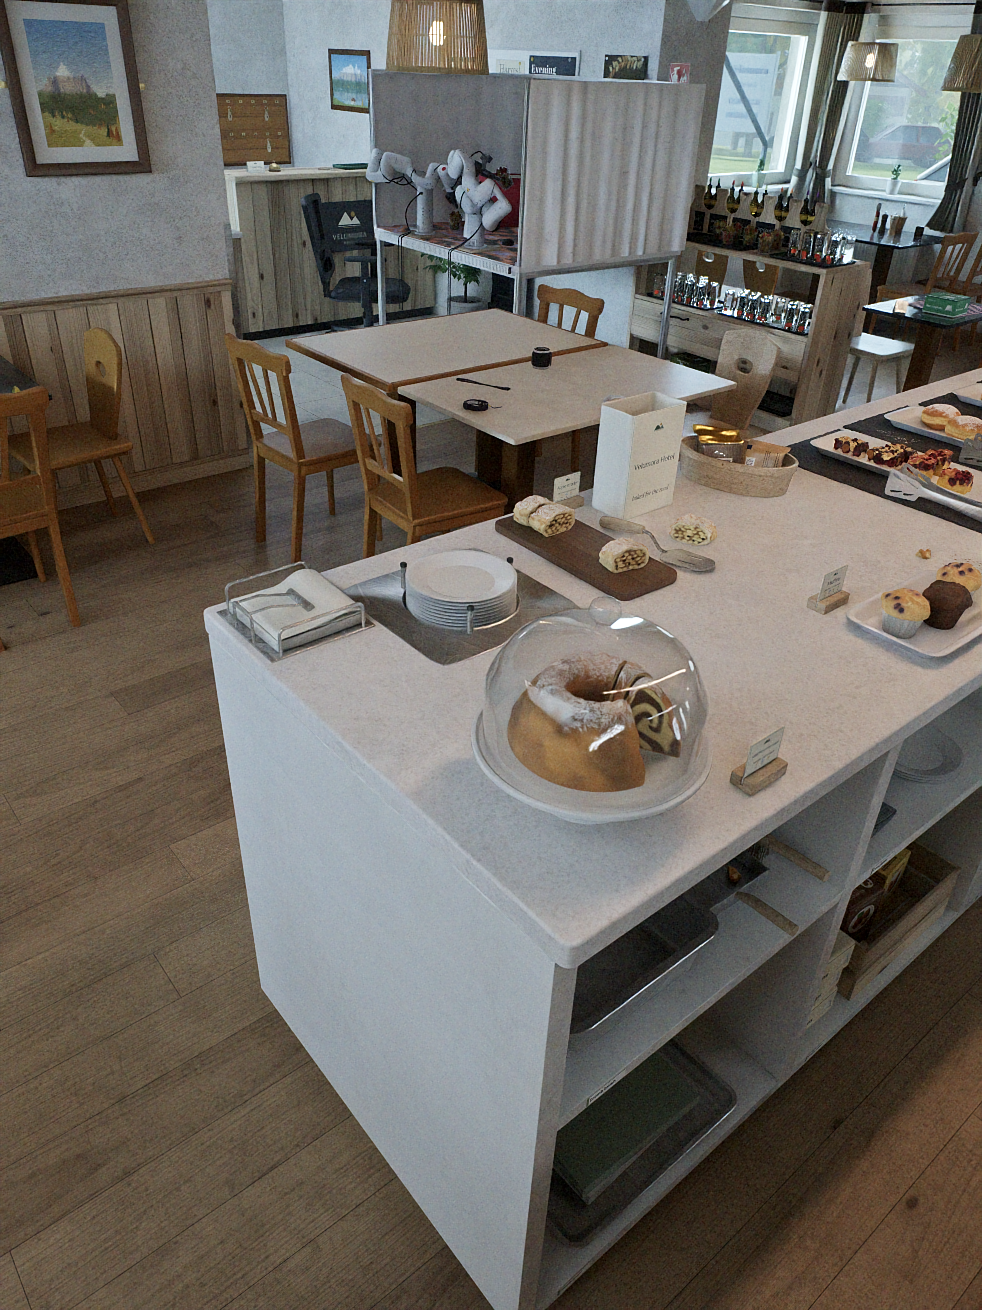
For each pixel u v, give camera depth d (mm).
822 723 1358
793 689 1430
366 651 1477
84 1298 1625
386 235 5673
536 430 3249
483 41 3741
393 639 1510
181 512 4358
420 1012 1383
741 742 1313
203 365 4473
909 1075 2043
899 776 1838
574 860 1108
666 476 1958
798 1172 1855
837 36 7566
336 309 7230
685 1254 1720
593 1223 1641
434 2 3717
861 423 2501
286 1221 1743
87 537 4105
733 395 4253
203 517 4321
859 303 5354
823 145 8066
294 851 1592
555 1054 1136
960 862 2236
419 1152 1591
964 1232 1770
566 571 1732
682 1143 1767
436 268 6788
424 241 5443
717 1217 1777
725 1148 1891
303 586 1567
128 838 2565
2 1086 1947
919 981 2256
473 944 1172
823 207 5242
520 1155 1268
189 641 3421
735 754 1290
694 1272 1695
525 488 3737
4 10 3416
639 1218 1675
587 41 5823
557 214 4836
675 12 5353
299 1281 1659
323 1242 1715
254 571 3895
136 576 3822
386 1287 1656
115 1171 1809
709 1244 1736
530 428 3264
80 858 2497
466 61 3983
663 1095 1788
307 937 1690
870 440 2333
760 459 2068
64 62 3606
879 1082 2027
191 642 3416
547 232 4863
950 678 1472
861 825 1523
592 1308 1640
